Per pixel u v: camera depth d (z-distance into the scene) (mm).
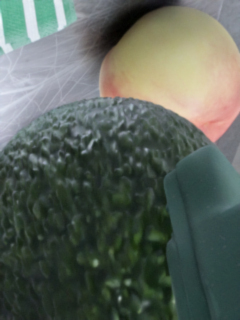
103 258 144
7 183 162
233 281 104
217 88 399
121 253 145
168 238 148
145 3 425
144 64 398
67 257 146
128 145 158
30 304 148
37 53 423
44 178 157
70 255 146
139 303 141
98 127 163
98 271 144
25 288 149
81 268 145
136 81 400
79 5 405
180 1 436
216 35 404
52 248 148
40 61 430
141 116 168
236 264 107
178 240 121
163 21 404
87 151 158
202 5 447
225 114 414
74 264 146
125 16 427
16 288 151
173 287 115
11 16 357
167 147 161
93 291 142
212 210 120
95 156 156
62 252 147
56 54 430
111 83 410
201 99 398
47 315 145
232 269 106
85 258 145
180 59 393
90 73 458
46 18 369
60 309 143
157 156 157
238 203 127
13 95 446
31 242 151
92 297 143
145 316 141
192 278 112
